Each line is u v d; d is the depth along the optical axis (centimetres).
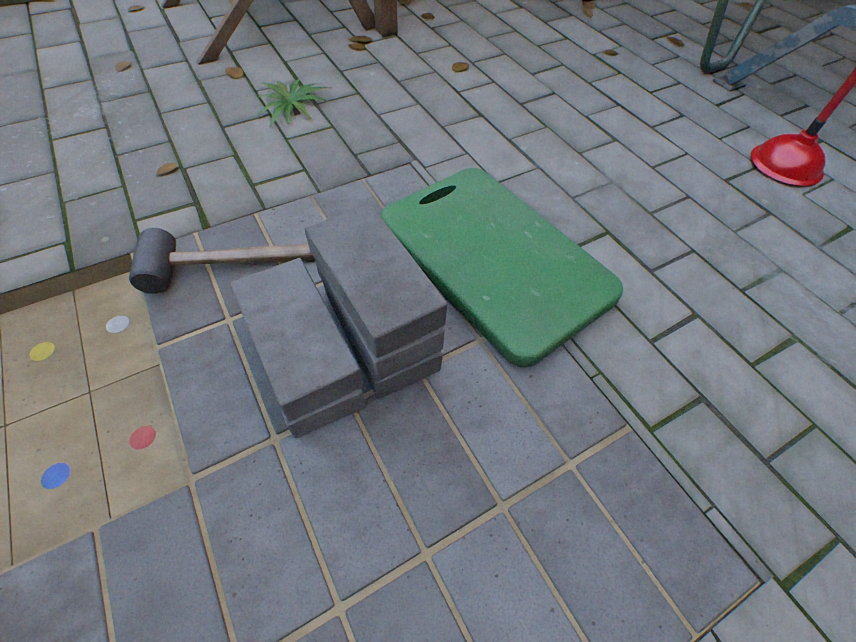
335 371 57.5
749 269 83.8
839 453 64.3
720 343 74.3
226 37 116.9
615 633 51.3
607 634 51.2
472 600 52.6
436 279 76.4
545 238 81.4
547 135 105.5
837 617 53.1
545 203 92.1
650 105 114.4
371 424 64.3
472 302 72.7
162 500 57.6
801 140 95.8
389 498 58.7
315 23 133.5
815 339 75.3
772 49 108.9
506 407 66.5
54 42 122.0
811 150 95.5
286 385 56.2
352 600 52.6
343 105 110.1
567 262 78.3
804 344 75.2
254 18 134.5
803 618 52.8
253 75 116.4
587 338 73.9
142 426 67.4
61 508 60.7
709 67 121.7
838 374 72.2
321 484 59.4
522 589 53.4
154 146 98.5
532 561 55.2
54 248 80.8
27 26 126.9
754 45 135.3
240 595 52.1
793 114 114.7
